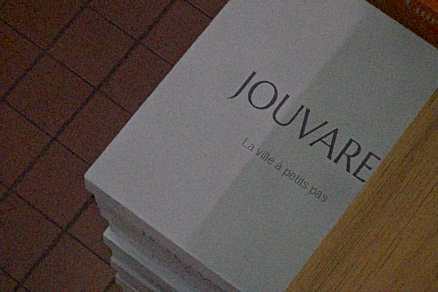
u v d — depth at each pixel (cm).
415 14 127.5
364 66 120.9
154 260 135.8
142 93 182.9
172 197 115.4
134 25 186.8
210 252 113.7
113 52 185.1
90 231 175.3
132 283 157.5
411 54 121.5
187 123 118.1
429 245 93.8
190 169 116.5
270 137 118.0
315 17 122.5
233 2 122.7
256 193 115.9
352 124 118.7
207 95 119.2
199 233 114.3
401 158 96.1
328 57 121.1
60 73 183.6
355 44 121.7
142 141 117.2
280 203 115.7
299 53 121.1
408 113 119.3
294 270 113.4
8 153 178.9
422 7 125.5
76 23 186.5
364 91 120.0
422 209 94.8
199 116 118.4
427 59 121.3
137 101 182.5
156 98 118.8
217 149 117.3
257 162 117.0
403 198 95.0
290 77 120.2
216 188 115.9
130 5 187.9
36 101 181.9
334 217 115.4
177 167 116.5
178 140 117.4
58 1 187.7
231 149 117.4
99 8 187.5
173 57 185.2
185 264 121.4
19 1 187.5
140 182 115.8
